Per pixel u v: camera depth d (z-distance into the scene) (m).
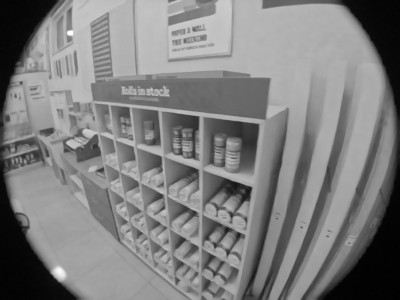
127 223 1.963
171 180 1.196
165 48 1.563
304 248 1.246
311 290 1.147
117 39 1.899
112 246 2.049
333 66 0.694
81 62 2.588
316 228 1.017
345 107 0.900
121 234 1.990
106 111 1.600
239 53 1.193
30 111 3.929
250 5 1.057
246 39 1.139
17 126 3.682
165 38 1.533
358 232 0.770
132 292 1.528
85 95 2.828
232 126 1.150
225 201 1.049
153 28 1.585
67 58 2.991
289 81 1.058
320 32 0.871
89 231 2.247
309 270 0.988
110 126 1.504
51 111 4.374
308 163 1.098
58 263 1.693
